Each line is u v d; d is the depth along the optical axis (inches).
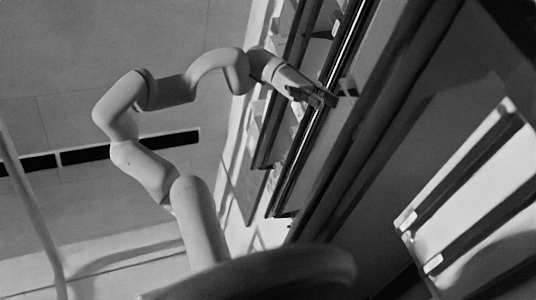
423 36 29.47
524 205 29.68
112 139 51.43
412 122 35.41
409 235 41.48
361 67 38.97
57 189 175.92
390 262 78.36
